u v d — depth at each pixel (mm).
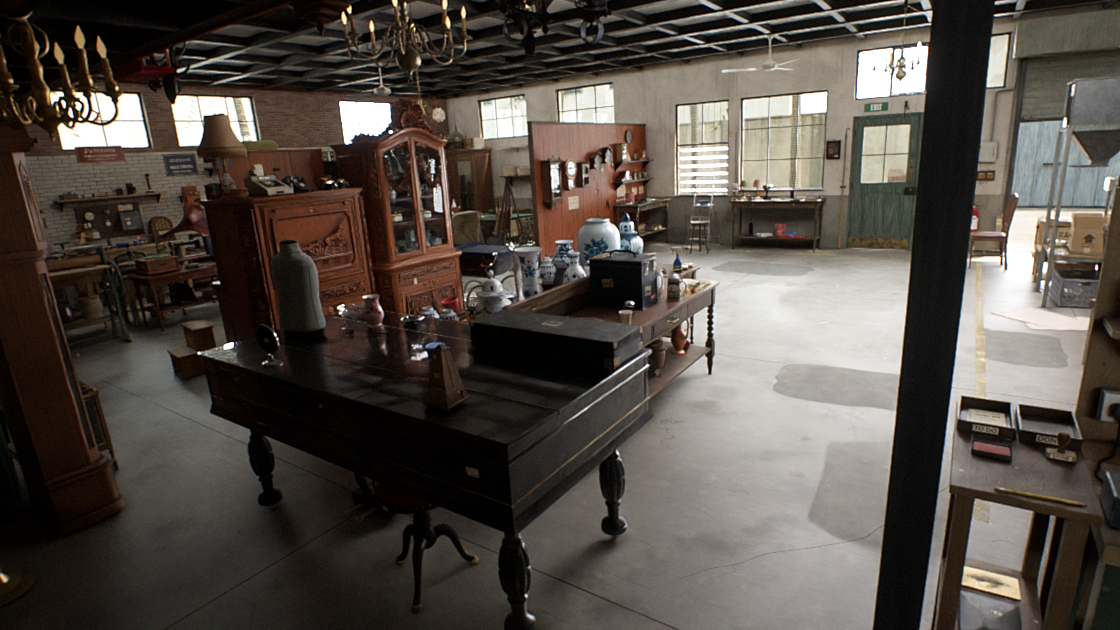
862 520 2821
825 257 9307
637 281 3852
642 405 2614
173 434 4225
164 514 3211
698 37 8506
